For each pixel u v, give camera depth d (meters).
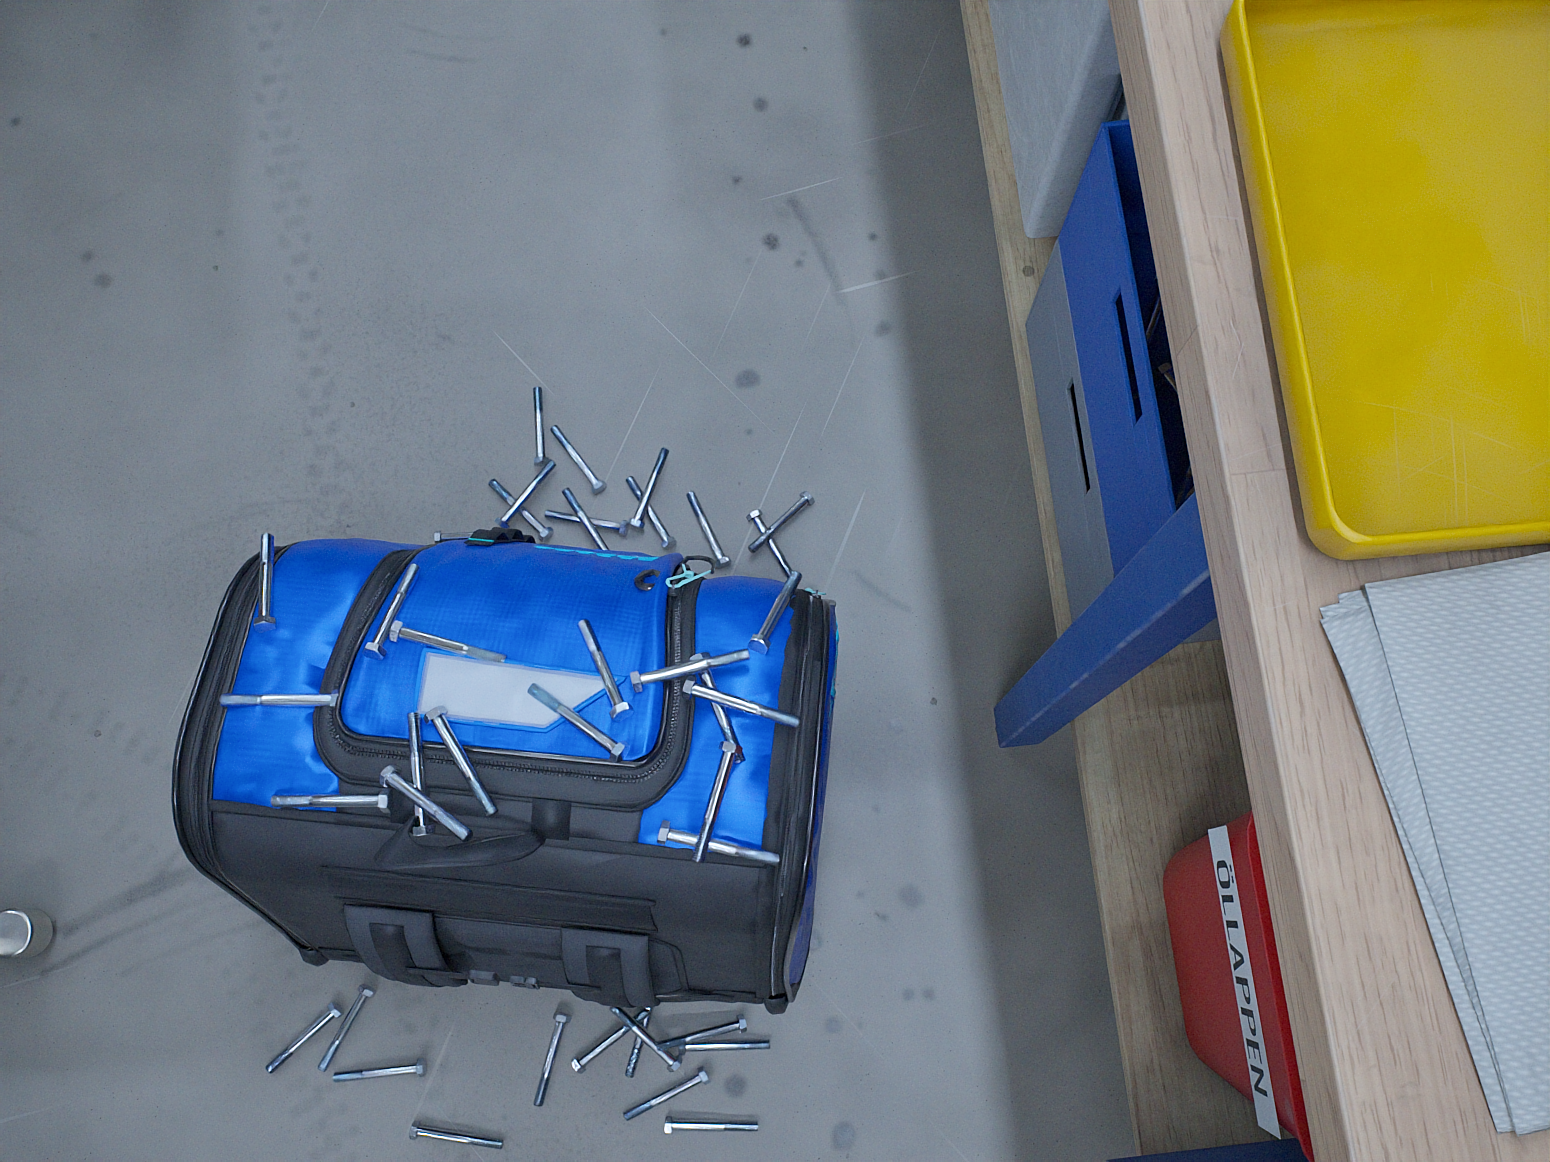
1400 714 0.440
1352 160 0.482
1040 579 1.379
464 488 1.401
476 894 0.984
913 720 1.350
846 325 1.436
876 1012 1.293
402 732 0.959
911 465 1.404
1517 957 0.423
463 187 1.470
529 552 1.075
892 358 1.428
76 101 1.493
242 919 1.313
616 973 1.033
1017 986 1.297
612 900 0.975
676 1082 1.281
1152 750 1.173
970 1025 1.290
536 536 1.390
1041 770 1.339
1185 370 0.493
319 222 1.463
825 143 1.480
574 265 1.451
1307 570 0.455
